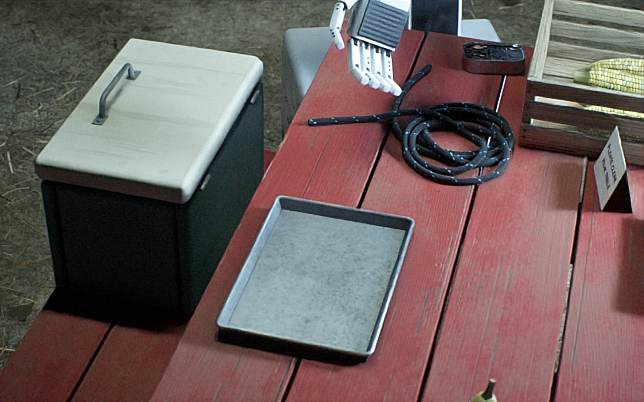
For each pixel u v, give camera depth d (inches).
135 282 76.18
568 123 69.88
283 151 70.75
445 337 58.33
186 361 56.59
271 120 127.88
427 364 57.50
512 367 56.74
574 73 75.63
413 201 67.09
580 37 78.19
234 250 63.32
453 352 57.49
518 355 57.41
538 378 56.18
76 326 75.94
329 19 146.20
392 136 72.25
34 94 131.07
